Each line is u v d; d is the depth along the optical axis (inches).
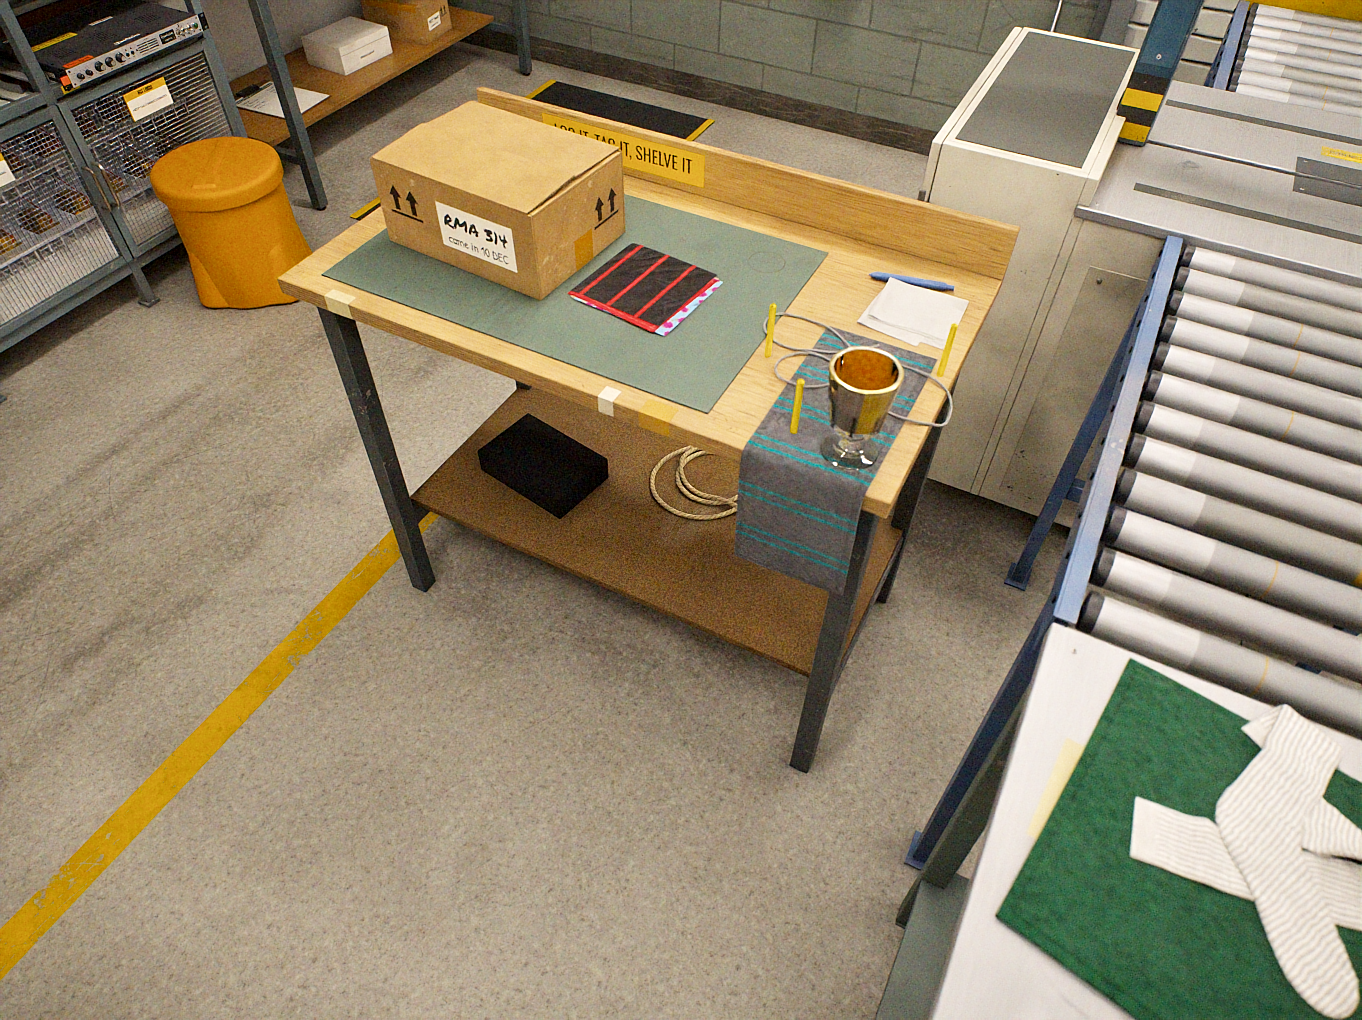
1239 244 60.34
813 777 71.59
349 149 138.56
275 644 79.09
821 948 63.15
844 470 46.46
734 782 71.21
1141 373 51.70
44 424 97.13
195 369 103.54
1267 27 85.71
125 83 98.48
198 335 107.69
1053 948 30.56
